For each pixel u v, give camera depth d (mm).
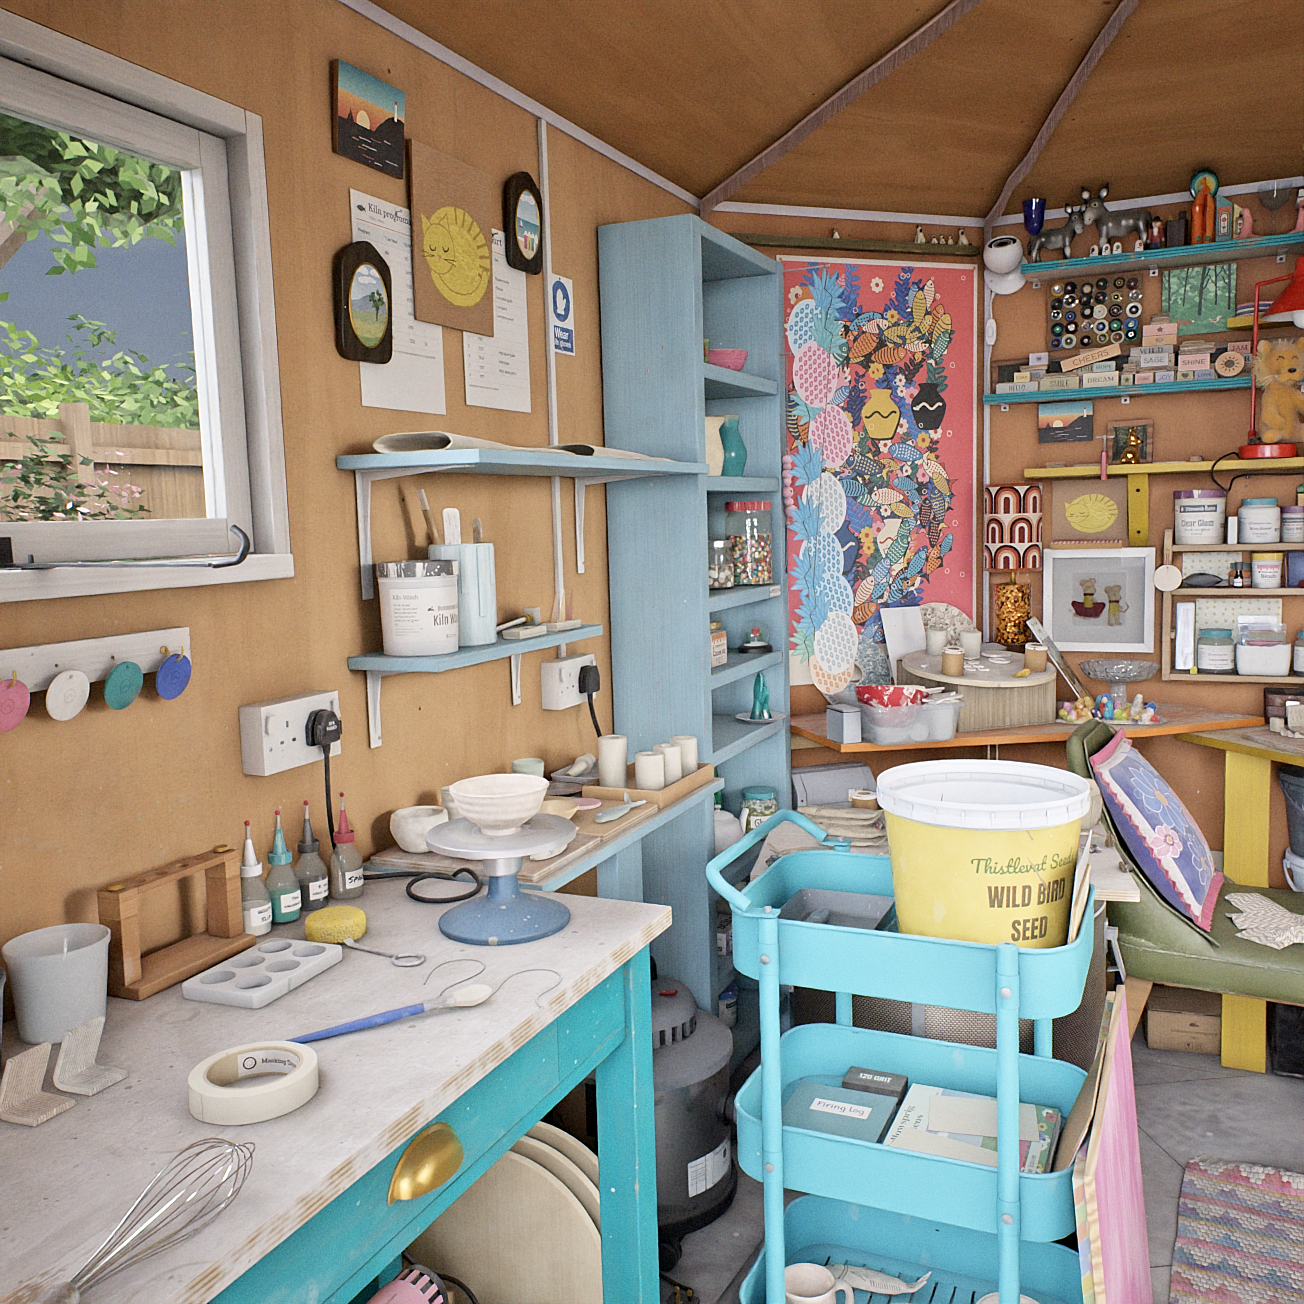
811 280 2980
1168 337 2939
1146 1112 2585
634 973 1469
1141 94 2607
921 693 2700
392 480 1801
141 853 1388
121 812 1362
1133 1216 1781
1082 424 3088
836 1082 1907
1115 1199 1575
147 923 1399
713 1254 2131
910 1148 1662
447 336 1925
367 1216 1016
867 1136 1714
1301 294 2612
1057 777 1670
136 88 1367
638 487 2405
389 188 1784
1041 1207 1490
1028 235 3104
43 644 1253
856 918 1819
